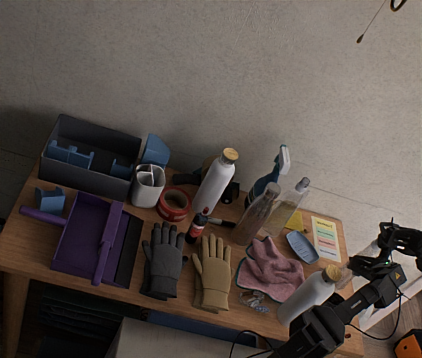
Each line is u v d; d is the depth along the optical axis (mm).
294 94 1356
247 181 1625
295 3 1164
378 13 1166
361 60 1262
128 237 1332
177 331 1298
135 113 1448
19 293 1313
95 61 1325
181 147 1535
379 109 1371
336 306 1057
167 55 1295
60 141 1486
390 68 1273
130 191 1414
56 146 1345
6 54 1330
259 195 1360
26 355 1738
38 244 1223
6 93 1429
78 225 1302
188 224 1451
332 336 1019
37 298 1899
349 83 1316
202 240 1385
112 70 1343
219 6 1184
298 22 1199
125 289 1226
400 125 1407
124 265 1268
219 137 1493
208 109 1417
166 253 1294
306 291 1217
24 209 1206
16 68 1361
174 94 1387
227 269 1334
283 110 1399
